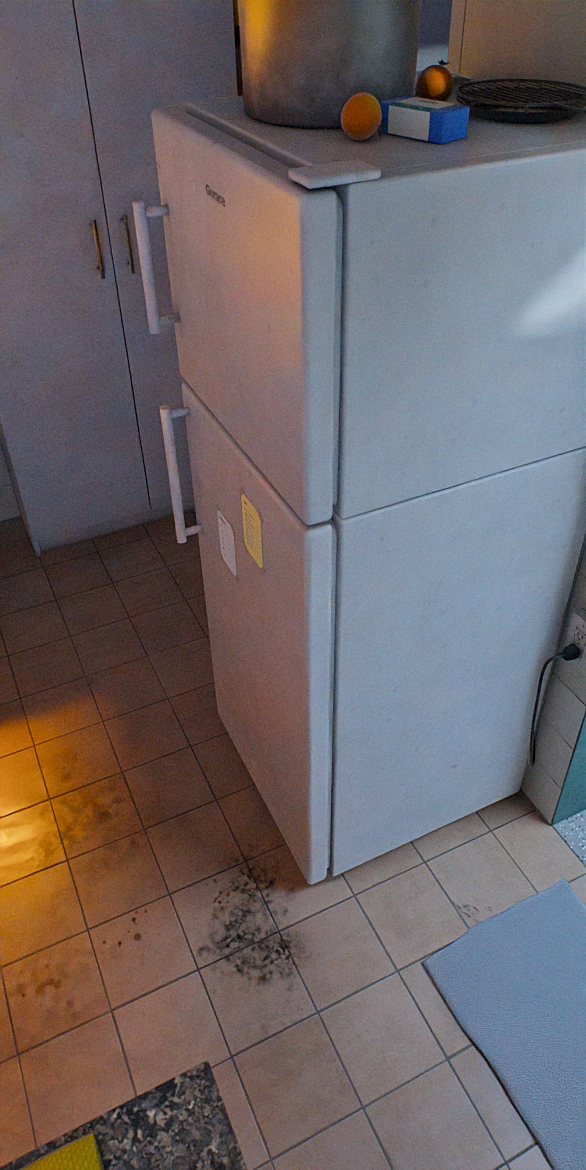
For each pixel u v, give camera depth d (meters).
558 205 1.155
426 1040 1.732
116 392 2.763
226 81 2.365
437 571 1.496
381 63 1.193
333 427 1.208
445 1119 1.620
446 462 1.347
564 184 1.139
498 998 1.791
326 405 1.175
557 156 1.109
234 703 2.125
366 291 1.098
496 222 1.126
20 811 2.181
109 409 2.787
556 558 1.637
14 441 2.704
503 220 1.129
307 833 1.829
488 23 1.521
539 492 1.496
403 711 1.707
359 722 1.660
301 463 1.232
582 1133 1.594
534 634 1.760
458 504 1.418
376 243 1.063
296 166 1.114
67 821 2.155
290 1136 1.602
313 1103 1.645
